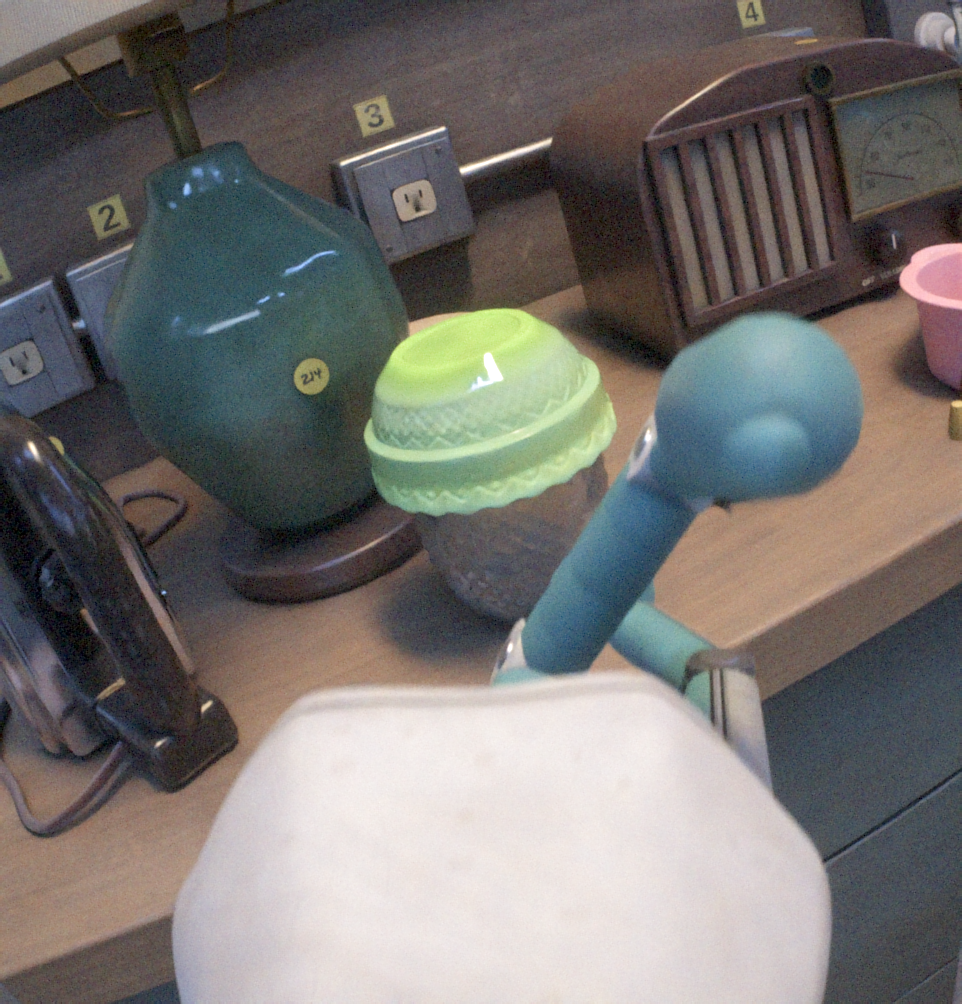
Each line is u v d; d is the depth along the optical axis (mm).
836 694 546
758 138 669
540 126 897
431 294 918
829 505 536
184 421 526
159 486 815
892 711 573
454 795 101
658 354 773
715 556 525
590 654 178
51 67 607
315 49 797
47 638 477
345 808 100
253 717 508
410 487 456
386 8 805
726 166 672
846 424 120
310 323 516
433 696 118
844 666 540
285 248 514
